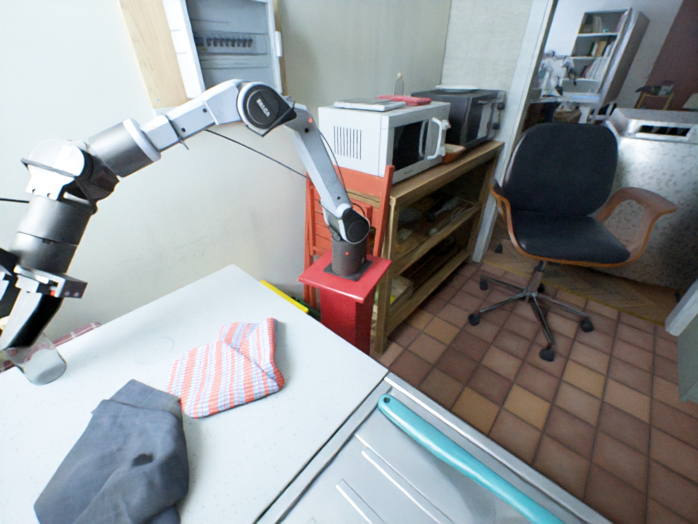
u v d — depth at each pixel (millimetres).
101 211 833
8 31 612
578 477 1088
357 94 1401
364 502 296
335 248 664
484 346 1586
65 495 283
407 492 303
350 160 1160
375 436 350
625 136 1741
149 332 479
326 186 560
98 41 712
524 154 1530
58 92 693
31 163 349
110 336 472
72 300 856
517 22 1549
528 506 264
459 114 1454
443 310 1816
